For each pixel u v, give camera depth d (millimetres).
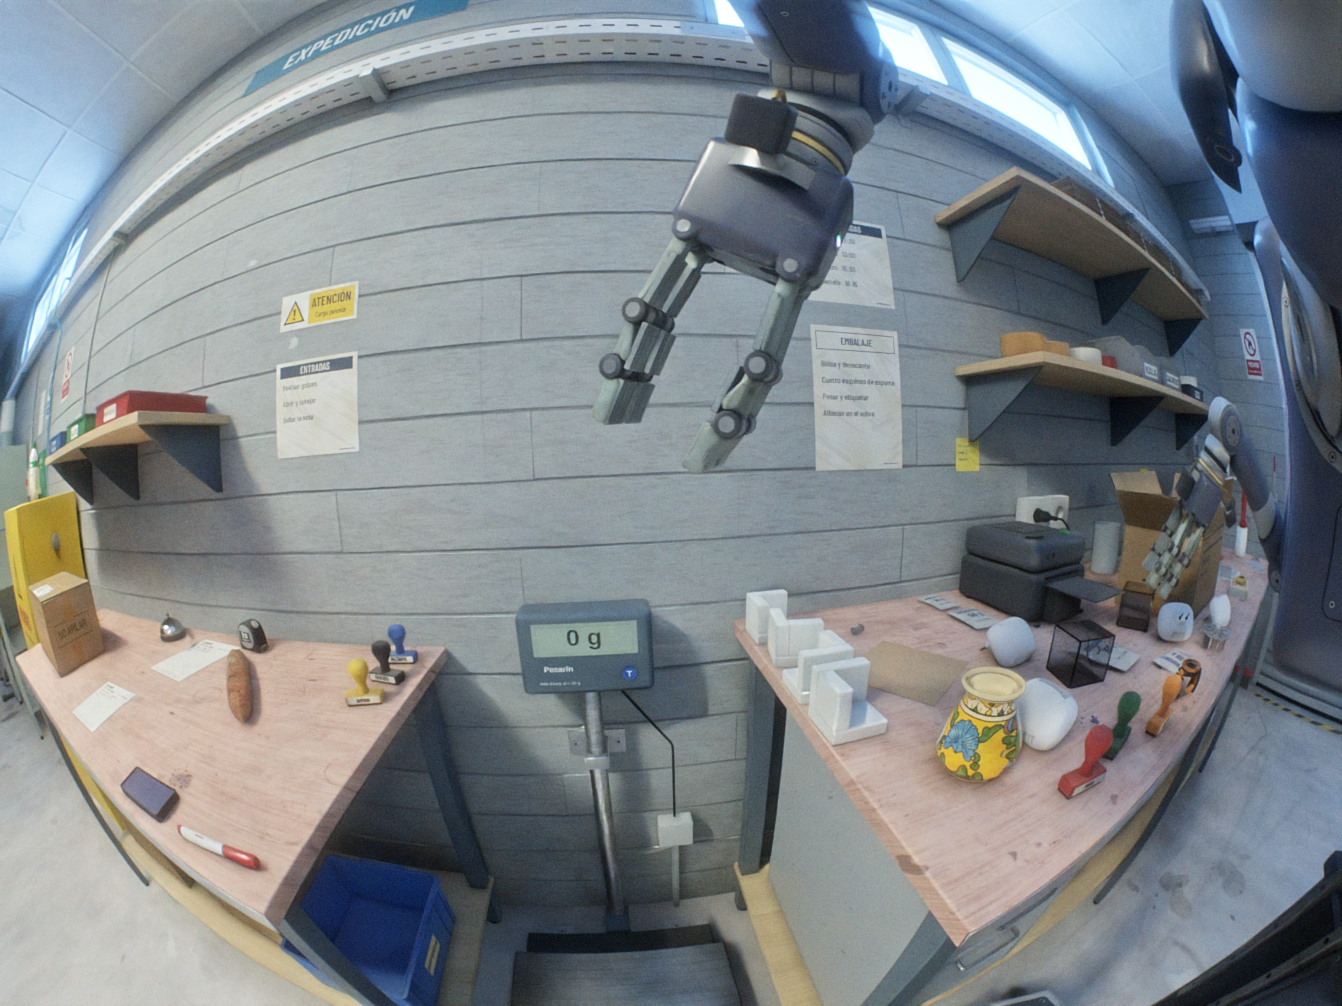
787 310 222
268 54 589
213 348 746
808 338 885
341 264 769
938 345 916
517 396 840
